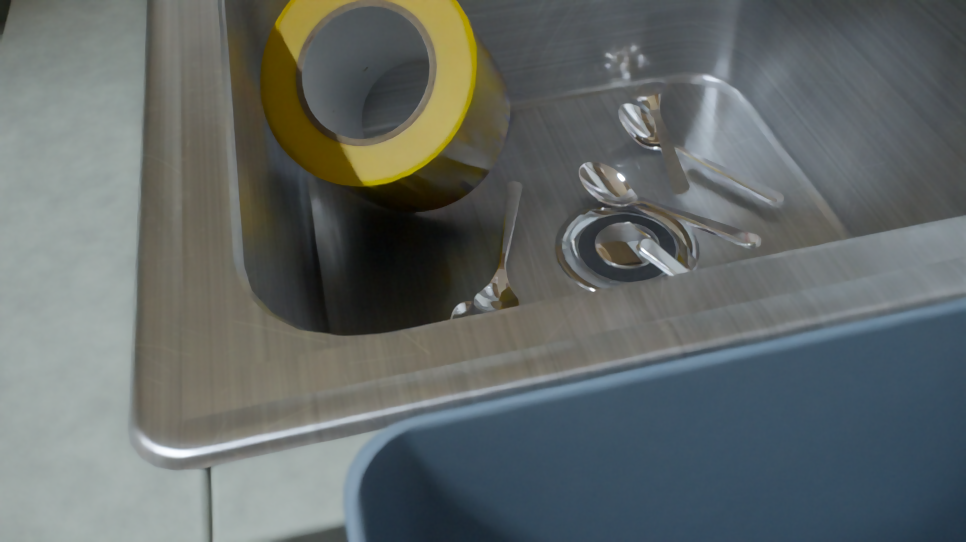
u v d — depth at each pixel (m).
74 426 0.293
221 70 0.428
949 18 0.465
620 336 0.304
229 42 0.458
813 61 0.590
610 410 0.163
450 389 0.291
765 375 0.166
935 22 0.475
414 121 0.510
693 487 0.190
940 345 0.173
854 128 0.557
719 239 0.581
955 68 0.466
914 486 0.214
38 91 0.427
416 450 0.158
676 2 0.665
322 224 0.608
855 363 0.170
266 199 0.451
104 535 0.265
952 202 0.482
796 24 0.603
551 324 0.310
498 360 0.299
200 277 0.334
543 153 0.650
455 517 0.177
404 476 0.161
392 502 0.164
